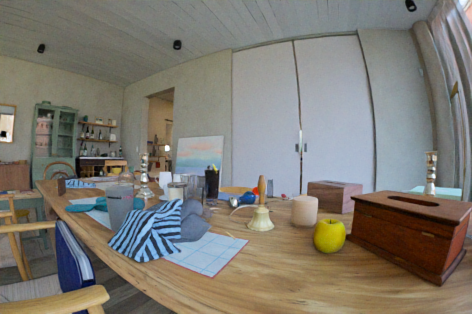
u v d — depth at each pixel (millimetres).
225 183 2976
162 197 873
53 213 1069
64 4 1329
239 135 2954
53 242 1024
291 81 2561
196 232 439
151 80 3958
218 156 2959
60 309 172
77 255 303
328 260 305
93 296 236
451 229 131
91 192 896
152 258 323
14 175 1901
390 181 1813
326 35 2270
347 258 296
